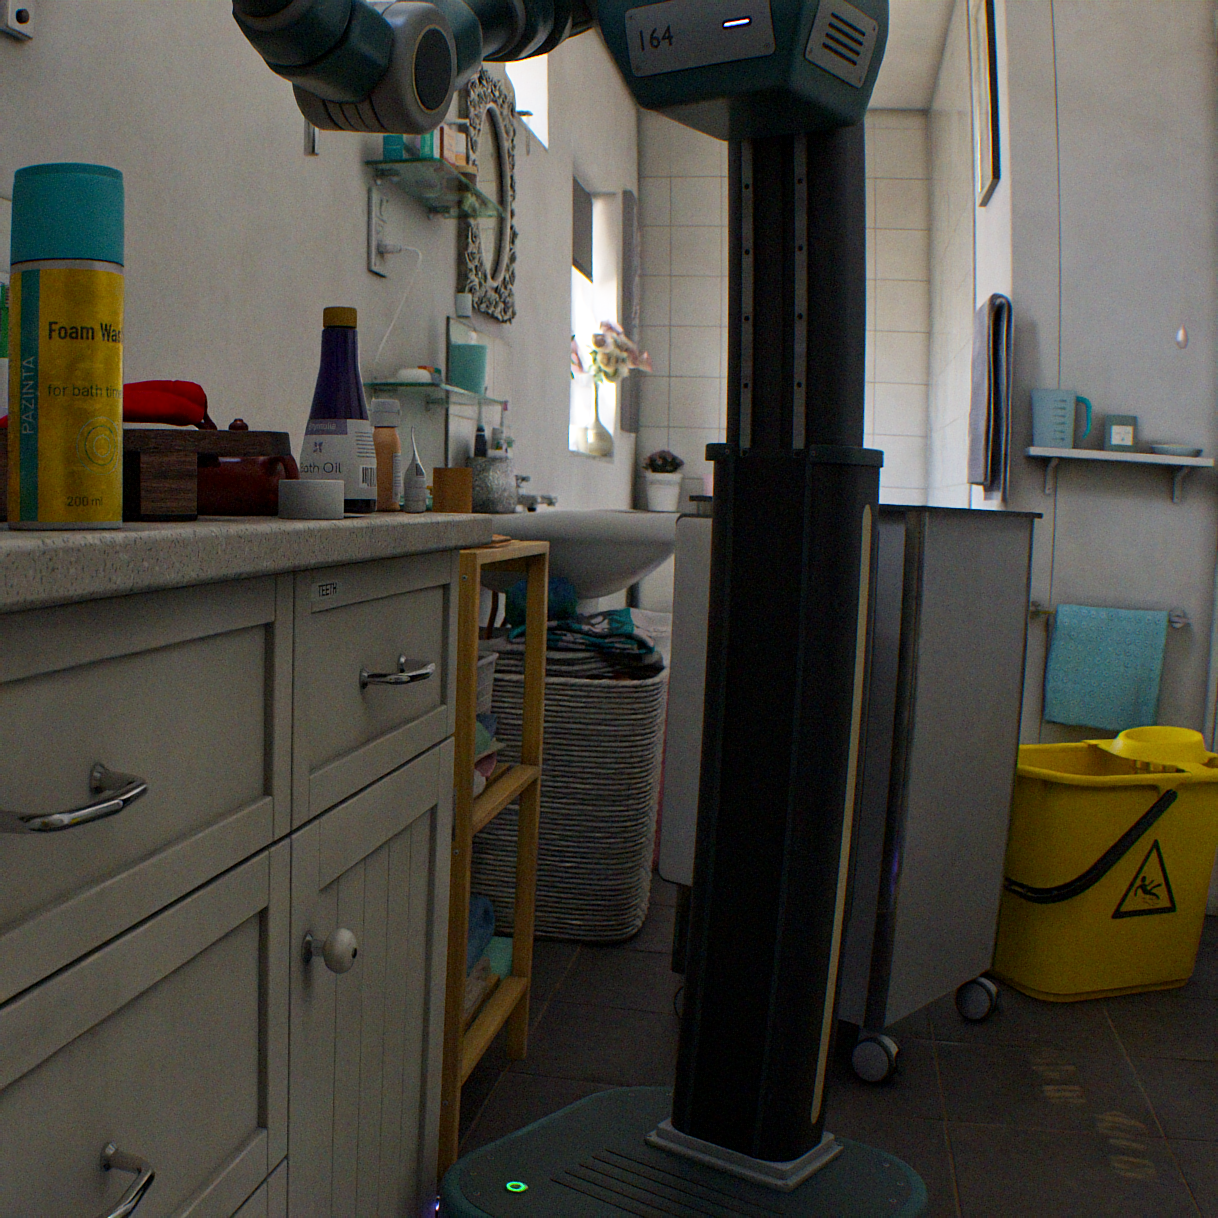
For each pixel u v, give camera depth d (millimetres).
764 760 1236
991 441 2884
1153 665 2831
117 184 631
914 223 5089
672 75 1058
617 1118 1417
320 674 968
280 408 2040
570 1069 2142
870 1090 2025
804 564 1185
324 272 2169
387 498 1241
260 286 1938
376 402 1238
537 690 2085
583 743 2684
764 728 1233
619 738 2675
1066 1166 1734
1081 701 2895
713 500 1257
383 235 2399
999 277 3080
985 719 2130
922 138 5019
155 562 648
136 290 1600
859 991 2053
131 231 1576
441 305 2806
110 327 638
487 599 3326
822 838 1214
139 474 798
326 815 980
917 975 2091
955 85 3902
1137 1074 2017
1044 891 2324
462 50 978
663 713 2844
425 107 942
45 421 633
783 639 1210
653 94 1078
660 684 2741
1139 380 2811
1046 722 2952
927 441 5206
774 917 1242
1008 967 2447
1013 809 2396
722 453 1233
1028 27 2766
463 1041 1895
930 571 1939
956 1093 1996
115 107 1512
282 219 1994
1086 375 2853
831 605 1180
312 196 2098
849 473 1163
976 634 2069
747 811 1254
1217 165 2664
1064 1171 1720
